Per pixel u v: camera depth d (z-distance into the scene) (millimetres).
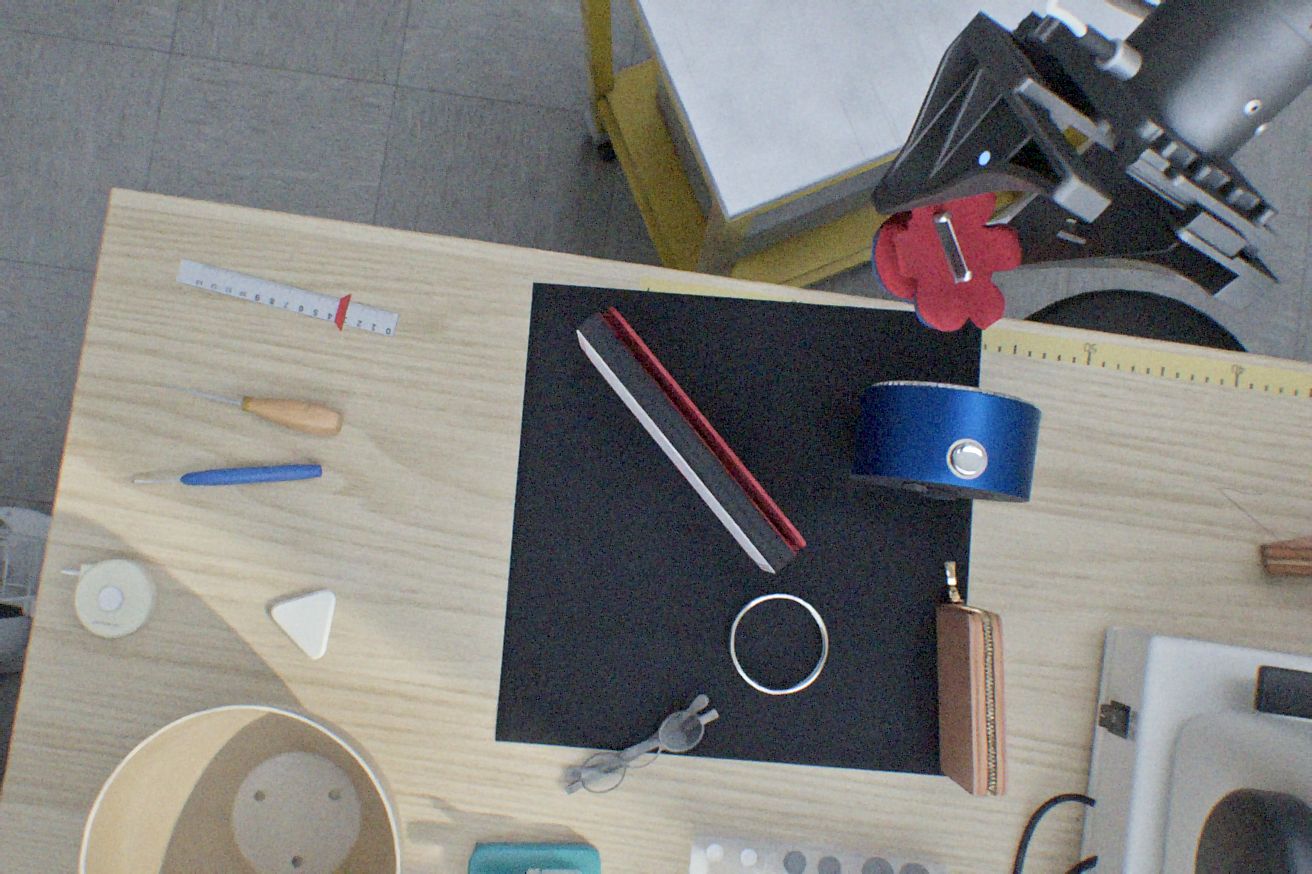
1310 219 1588
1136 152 388
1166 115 404
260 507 796
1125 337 805
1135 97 404
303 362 803
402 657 789
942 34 864
